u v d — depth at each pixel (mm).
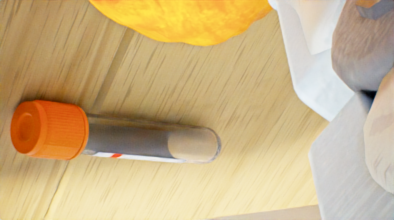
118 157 345
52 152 322
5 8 293
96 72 330
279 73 369
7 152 344
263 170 416
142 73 339
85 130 326
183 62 343
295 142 409
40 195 370
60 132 320
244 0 241
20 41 306
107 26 315
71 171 367
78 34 313
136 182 387
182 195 407
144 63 336
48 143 318
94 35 316
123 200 394
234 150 396
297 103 388
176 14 241
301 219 1947
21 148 322
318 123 405
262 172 417
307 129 405
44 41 310
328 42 50
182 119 368
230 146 393
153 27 246
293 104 387
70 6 302
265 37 349
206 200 417
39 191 368
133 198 395
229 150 395
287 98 383
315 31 51
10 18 297
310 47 52
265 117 387
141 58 333
